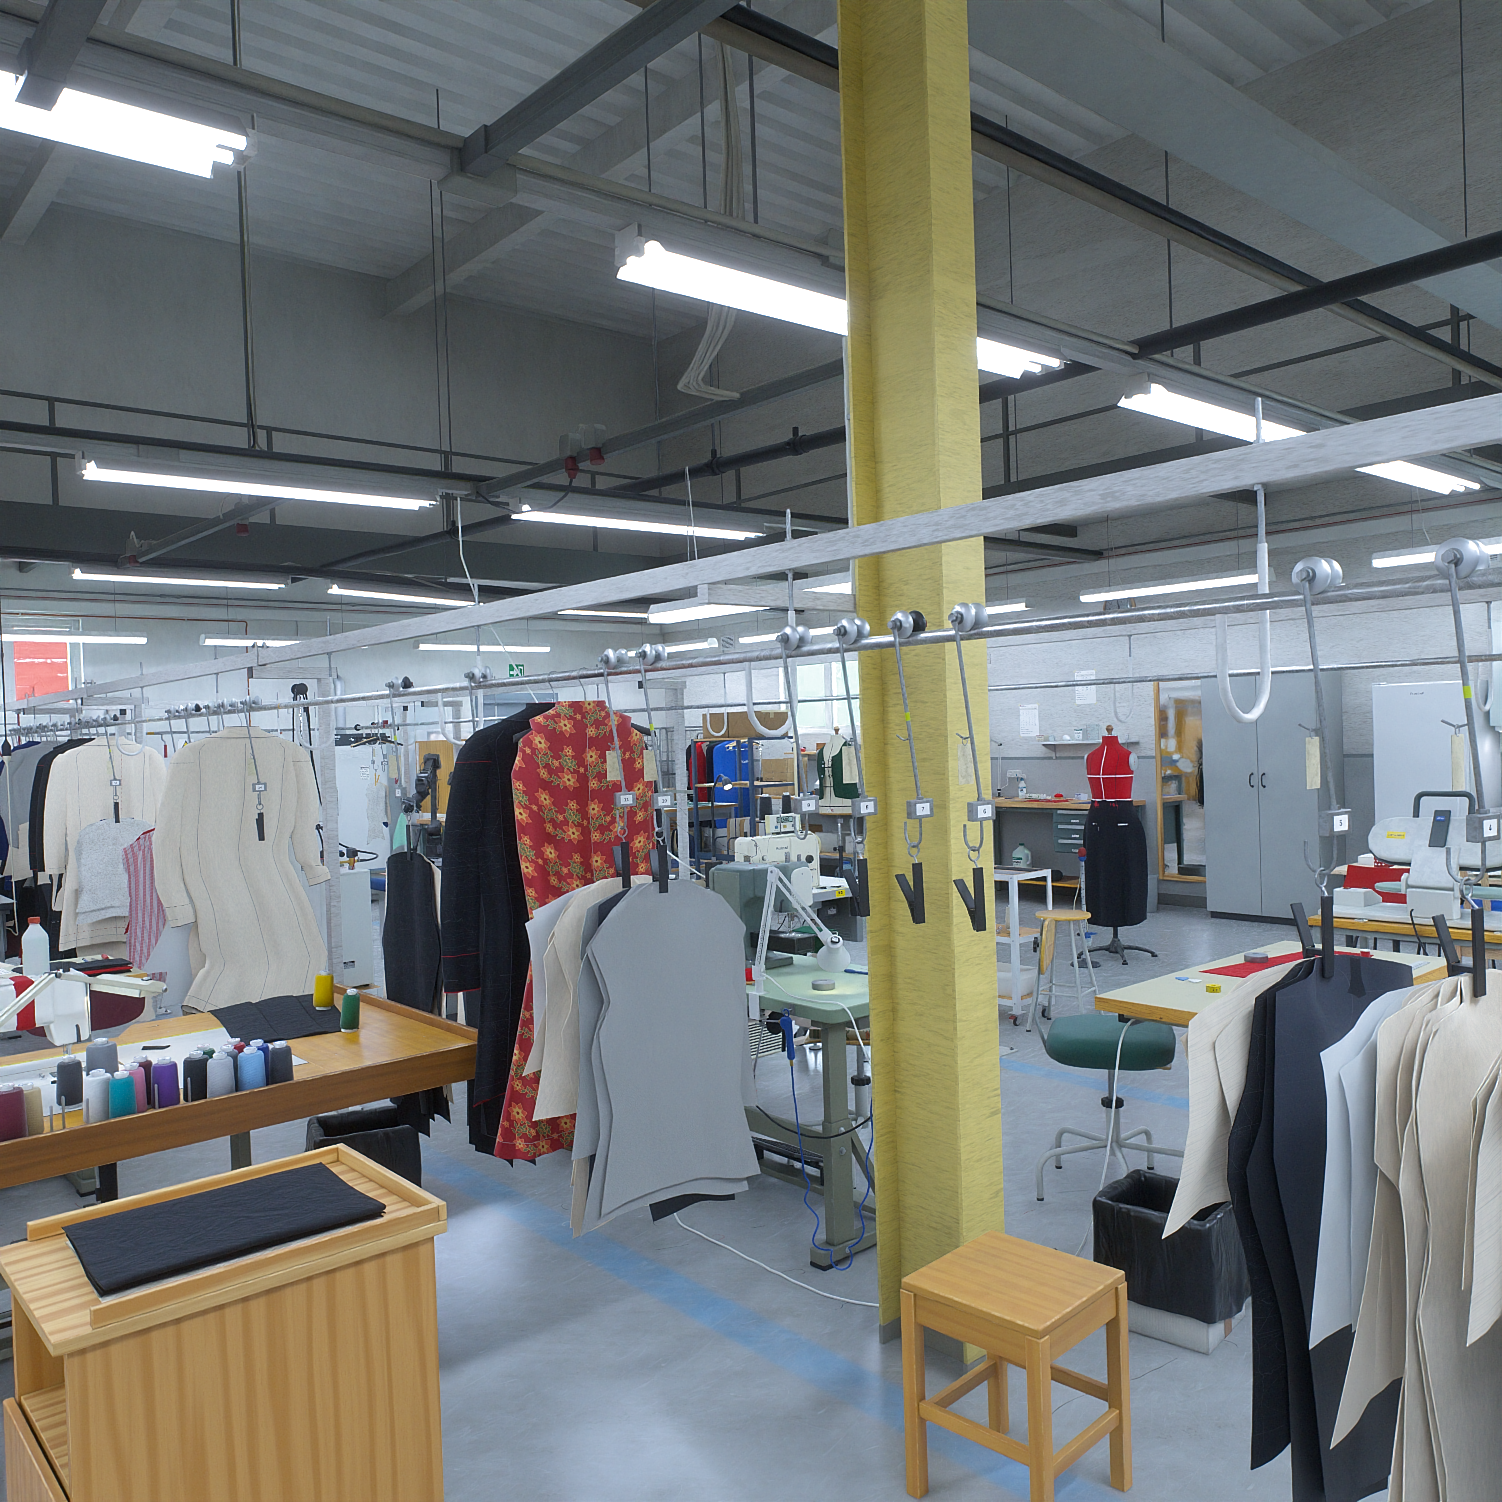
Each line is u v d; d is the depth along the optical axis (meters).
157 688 11.723
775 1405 2.889
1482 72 8.426
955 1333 2.446
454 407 13.807
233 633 12.184
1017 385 5.386
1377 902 5.103
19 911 7.350
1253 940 8.667
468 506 13.908
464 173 3.001
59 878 6.505
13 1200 4.394
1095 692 10.909
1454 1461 1.441
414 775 12.854
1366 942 5.265
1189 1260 3.052
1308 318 9.378
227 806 4.852
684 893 2.832
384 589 10.391
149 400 11.704
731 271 3.555
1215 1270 3.041
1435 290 6.228
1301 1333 1.604
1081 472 9.780
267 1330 1.900
